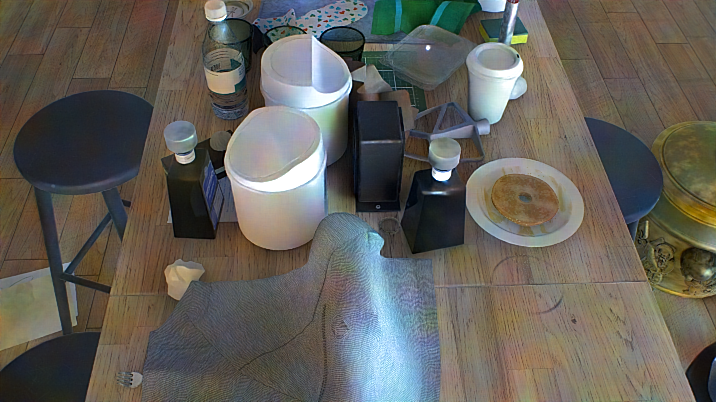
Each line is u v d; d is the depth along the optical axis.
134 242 0.974
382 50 1.295
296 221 0.927
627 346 0.880
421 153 1.110
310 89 0.953
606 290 0.938
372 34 1.323
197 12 1.366
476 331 0.890
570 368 0.857
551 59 1.290
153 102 2.627
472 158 1.079
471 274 0.951
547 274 0.954
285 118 0.911
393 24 1.333
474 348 0.873
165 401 0.810
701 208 1.666
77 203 2.274
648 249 1.829
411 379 0.819
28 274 2.077
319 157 0.886
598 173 1.090
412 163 1.094
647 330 0.897
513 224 1.005
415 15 1.353
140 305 0.904
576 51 2.916
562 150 1.123
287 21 1.313
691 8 3.170
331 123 1.017
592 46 2.944
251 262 0.956
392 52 1.287
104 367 0.842
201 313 0.892
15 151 1.473
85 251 1.857
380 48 1.299
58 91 2.658
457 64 1.272
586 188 1.067
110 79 2.717
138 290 0.920
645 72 2.831
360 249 0.807
